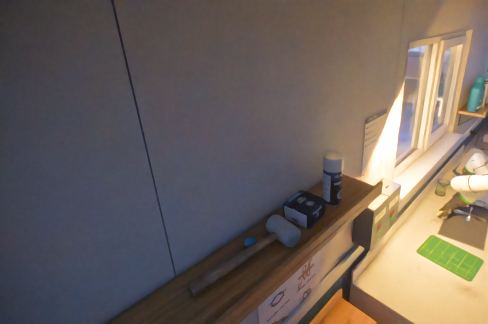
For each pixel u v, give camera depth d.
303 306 1.232
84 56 0.489
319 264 1.285
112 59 0.520
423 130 2.087
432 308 1.410
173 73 0.607
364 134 1.317
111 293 0.622
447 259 1.682
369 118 1.303
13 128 0.446
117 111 0.546
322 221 0.909
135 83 0.557
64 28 0.461
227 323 0.605
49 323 0.548
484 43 2.659
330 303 1.399
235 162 0.790
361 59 1.143
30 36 0.435
